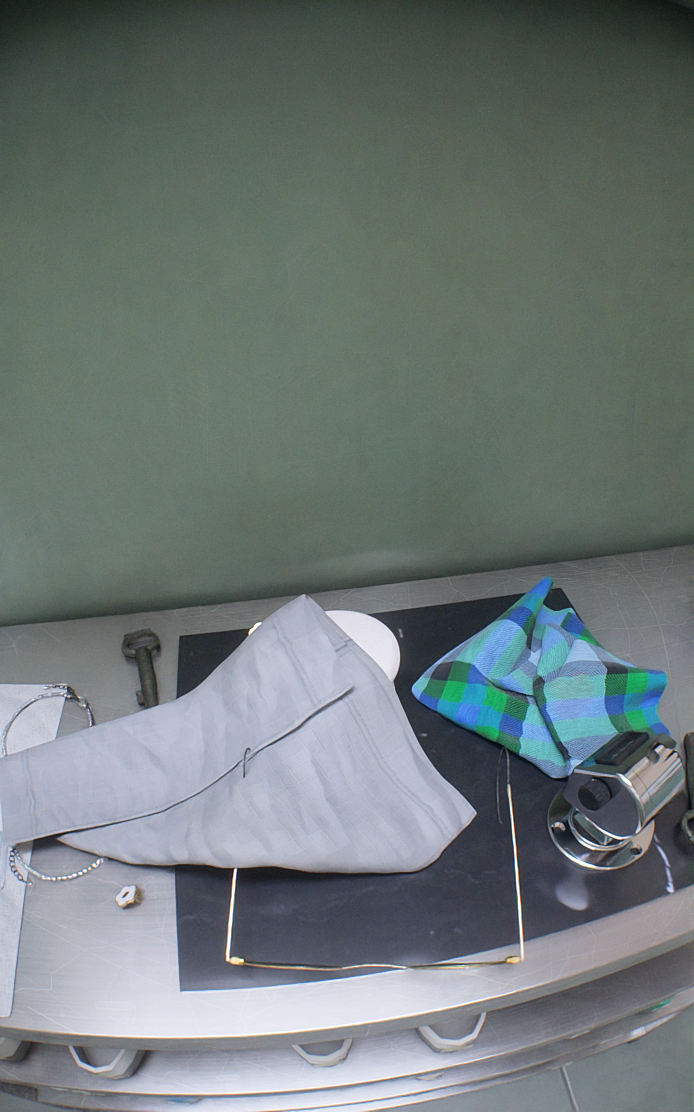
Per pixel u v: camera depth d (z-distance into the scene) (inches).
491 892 10.57
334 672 12.84
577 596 17.76
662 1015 22.03
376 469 16.62
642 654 15.69
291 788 11.44
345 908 10.44
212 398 14.76
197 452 15.50
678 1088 25.96
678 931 9.37
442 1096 26.30
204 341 13.91
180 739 13.24
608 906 10.01
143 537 16.60
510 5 9.91
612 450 17.43
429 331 14.65
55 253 11.96
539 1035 15.68
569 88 11.29
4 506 15.28
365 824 11.05
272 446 15.76
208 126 11.01
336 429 15.78
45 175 10.85
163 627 17.11
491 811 12.10
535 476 17.53
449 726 14.02
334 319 14.14
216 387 14.62
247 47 10.03
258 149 11.52
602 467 17.71
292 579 18.21
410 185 12.49
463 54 10.67
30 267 12.00
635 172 12.68
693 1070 26.83
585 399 16.34
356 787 11.87
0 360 13.08
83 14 8.71
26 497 15.27
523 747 12.96
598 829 11.09
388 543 18.03
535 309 14.66
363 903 10.52
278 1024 8.57
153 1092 13.98
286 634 13.56
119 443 14.96
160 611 17.67
